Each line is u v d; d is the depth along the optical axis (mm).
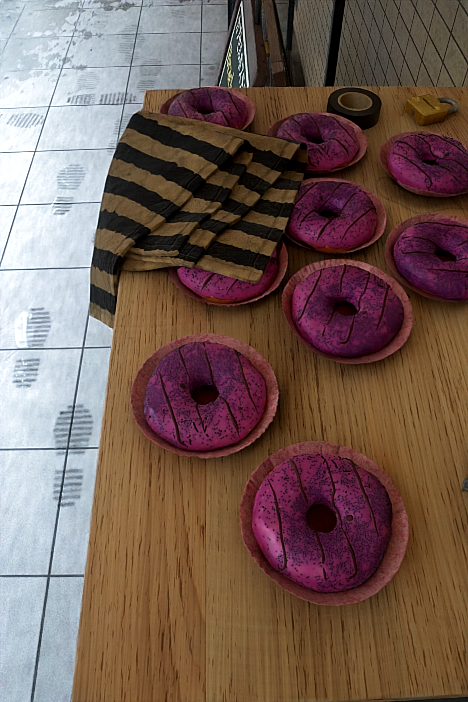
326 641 346
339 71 1625
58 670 1088
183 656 341
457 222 532
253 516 377
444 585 364
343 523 369
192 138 577
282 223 526
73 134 2117
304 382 455
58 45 2530
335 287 483
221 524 389
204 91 660
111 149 2058
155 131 600
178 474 411
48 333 1570
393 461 415
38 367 1504
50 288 1666
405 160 583
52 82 2340
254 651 343
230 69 1205
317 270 499
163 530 387
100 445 425
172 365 436
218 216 524
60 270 1708
